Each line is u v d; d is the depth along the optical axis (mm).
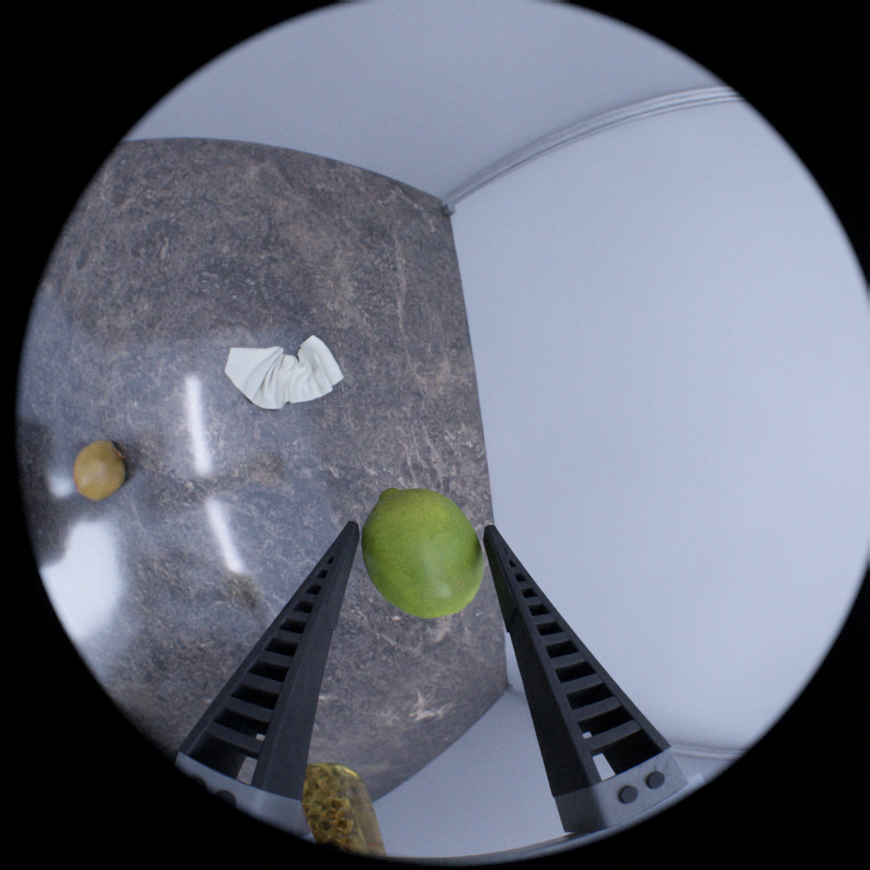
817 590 124
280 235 256
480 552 126
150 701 92
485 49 128
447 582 107
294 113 178
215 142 159
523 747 388
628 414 334
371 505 349
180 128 106
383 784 275
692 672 258
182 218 164
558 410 407
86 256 86
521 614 77
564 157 294
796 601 149
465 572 113
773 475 198
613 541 369
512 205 379
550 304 382
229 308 225
